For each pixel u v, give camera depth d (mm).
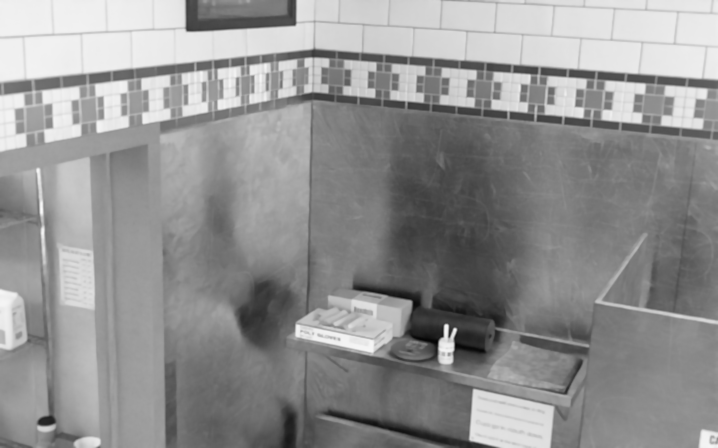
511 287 2671
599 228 2529
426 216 2731
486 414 2789
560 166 2536
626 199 2483
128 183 2152
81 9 1857
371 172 2773
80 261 3316
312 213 2886
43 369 3512
